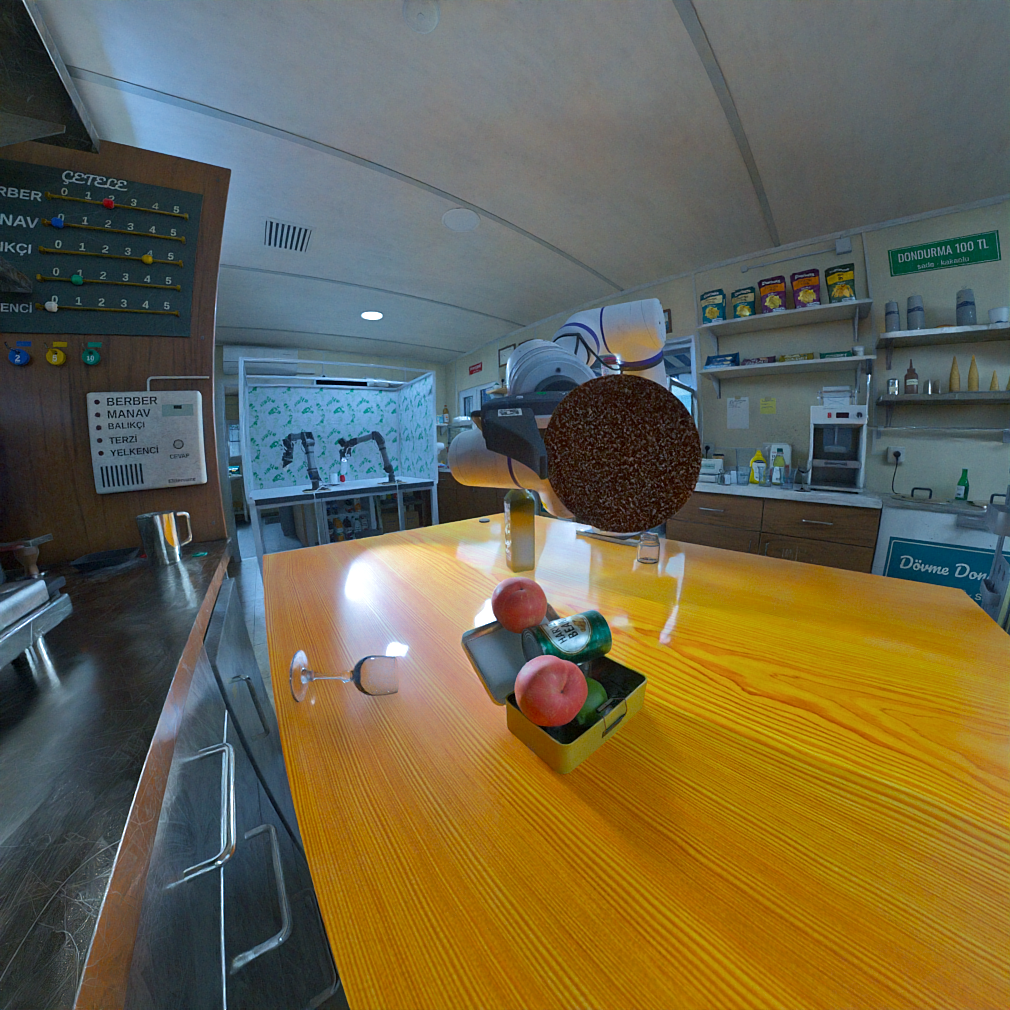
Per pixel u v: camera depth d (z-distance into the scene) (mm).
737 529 1519
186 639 280
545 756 320
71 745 125
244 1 379
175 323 574
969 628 393
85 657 212
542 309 2832
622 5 483
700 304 1968
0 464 361
